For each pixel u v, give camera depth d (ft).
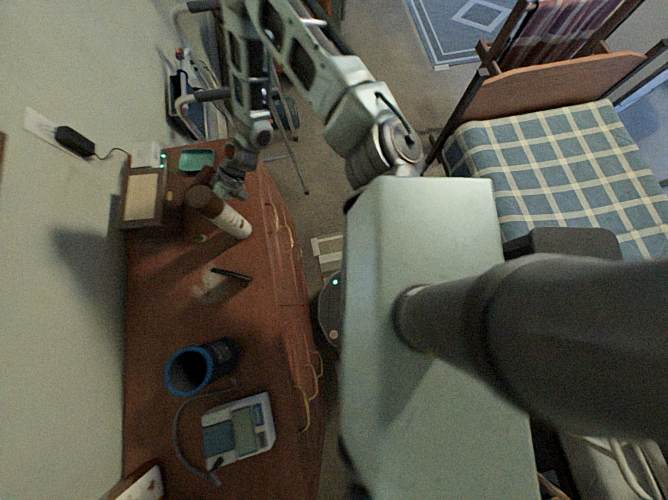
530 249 0.714
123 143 2.514
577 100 3.935
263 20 1.041
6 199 1.475
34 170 1.657
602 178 3.491
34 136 1.700
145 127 2.918
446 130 3.946
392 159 0.931
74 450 1.550
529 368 0.198
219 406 1.838
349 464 0.755
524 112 3.939
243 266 2.172
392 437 0.603
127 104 2.694
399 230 0.742
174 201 2.173
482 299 0.263
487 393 0.631
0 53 1.603
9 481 1.249
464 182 0.787
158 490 1.662
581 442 2.781
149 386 1.917
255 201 2.334
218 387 1.922
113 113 2.464
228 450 1.673
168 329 2.027
